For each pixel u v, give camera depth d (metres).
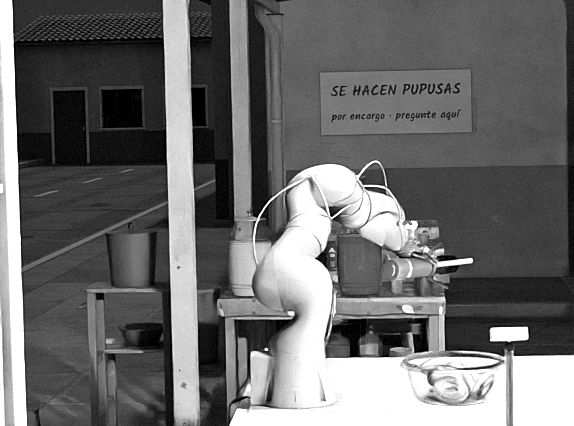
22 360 4.370
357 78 15.339
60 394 9.814
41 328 12.648
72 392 9.858
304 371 4.617
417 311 7.982
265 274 4.642
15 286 4.305
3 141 4.233
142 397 9.643
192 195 7.891
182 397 7.923
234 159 10.825
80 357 11.187
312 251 4.777
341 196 4.919
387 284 8.539
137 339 8.450
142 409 9.271
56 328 12.630
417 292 8.082
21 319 4.366
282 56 13.857
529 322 12.386
